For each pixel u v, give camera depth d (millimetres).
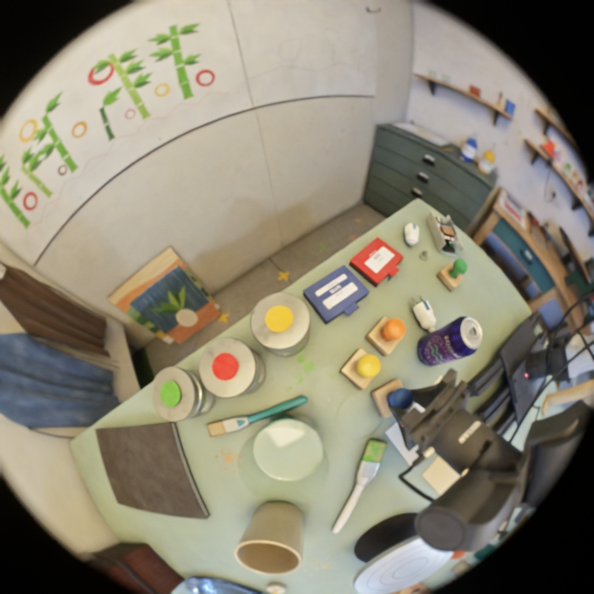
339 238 1533
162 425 266
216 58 325
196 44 231
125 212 633
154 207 716
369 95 746
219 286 1427
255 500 208
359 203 1719
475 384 211
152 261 891
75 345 499
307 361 314
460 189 782
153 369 1216
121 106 296
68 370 412
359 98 756
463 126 654
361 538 136
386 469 207
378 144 1087
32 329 294
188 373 259
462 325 186
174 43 186
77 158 318
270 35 290
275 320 270
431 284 343
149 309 1011
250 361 251
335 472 221
